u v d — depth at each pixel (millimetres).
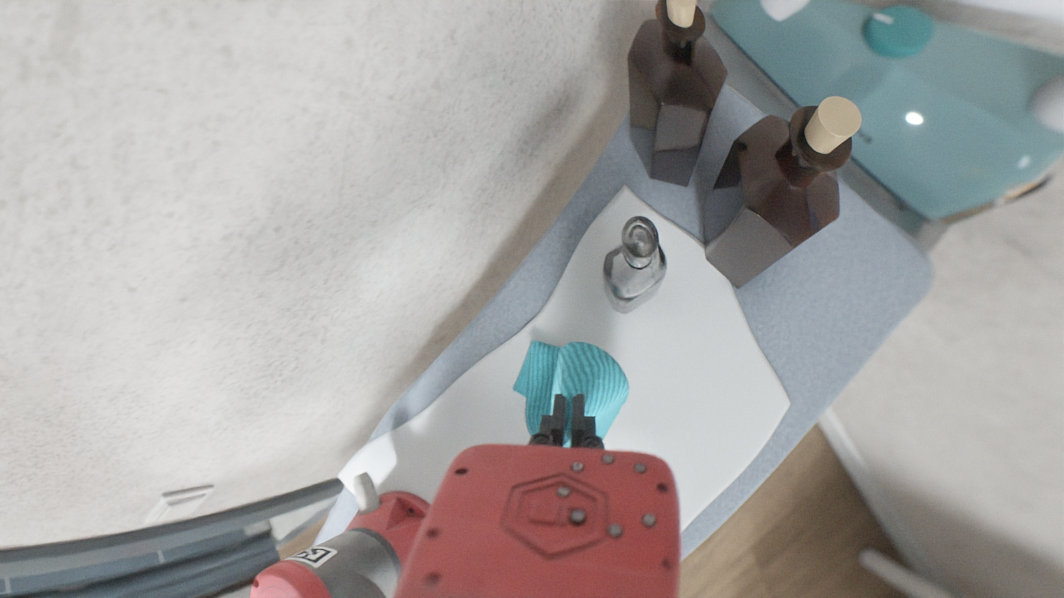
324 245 257
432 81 187
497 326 337
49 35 107
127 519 478
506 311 330
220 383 327
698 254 169
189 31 128
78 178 155
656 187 199
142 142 156
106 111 139
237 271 241
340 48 156
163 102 147
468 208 298
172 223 195
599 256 253
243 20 132
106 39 118
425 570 100
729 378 143
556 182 335
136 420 313
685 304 183
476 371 352
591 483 94
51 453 296
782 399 91
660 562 54
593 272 258
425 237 301
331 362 389
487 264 395
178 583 1407
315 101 174
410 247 302
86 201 164
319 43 151
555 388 189
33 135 132
